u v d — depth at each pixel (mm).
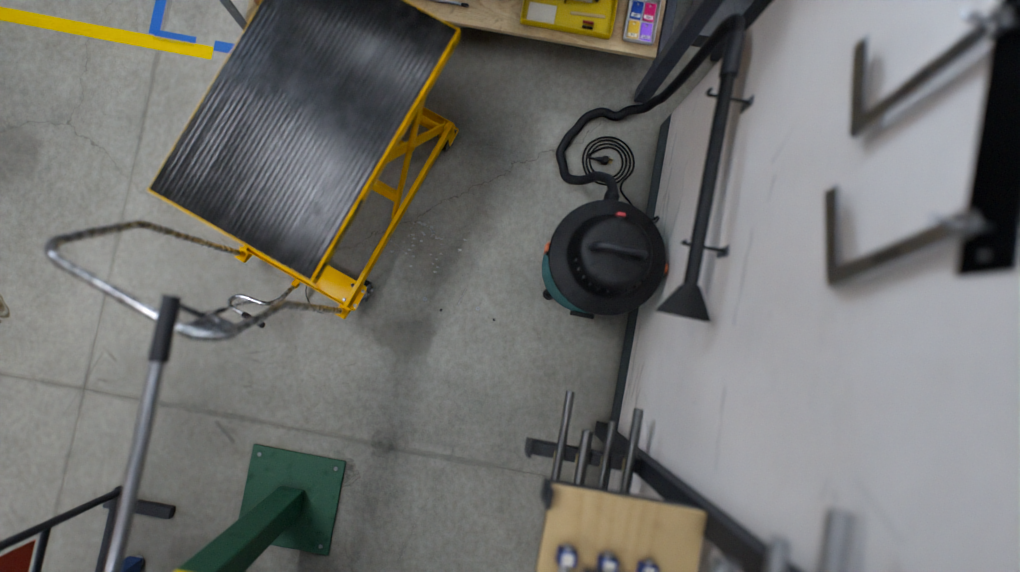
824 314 758
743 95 1176
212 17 1821
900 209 653
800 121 919
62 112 1804
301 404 1760
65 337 1769
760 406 879
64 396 1760
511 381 1764
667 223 1544
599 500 898
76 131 1801
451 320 1773
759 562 727
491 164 1798
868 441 635
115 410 1758
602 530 896
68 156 1797
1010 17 551
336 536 1740
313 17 1169
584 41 1585
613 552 894
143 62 1813
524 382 1764
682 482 1076
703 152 1357
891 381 617
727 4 1822
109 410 1758
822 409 726
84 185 1793
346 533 1740
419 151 1800
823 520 685
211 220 1147
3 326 1770
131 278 1778
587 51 1817
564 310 1776
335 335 1770
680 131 1579
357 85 1161
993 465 486
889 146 692
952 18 631
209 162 1152
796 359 805
